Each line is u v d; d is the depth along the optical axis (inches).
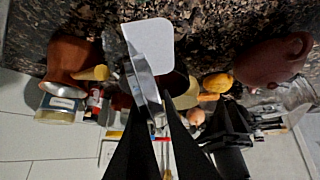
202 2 6.65
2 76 11.79
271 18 7.45
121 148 3.59
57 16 7.38
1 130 11.00
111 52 10.12
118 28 8.11
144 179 3.82
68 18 7.49
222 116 11.19
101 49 9.81
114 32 8.38
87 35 8.60
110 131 14.80
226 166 9.83
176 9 6.99
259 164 52.68
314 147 63.77
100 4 6.76
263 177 50.85
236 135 10.23
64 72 7.95
